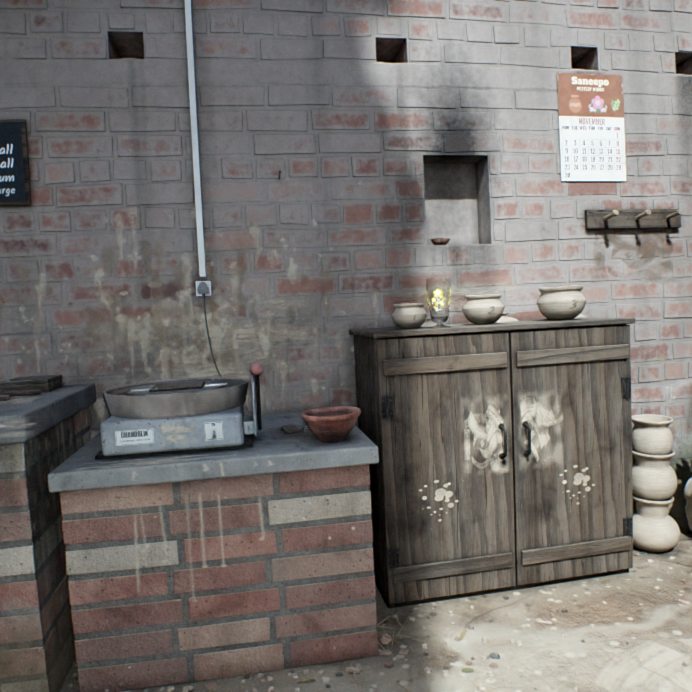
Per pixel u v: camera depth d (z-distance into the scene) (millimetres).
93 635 1509
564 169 2358
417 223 2270
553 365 1946
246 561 1569
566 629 1725
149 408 1563
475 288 2325
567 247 2382
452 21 2254
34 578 1439
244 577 1569
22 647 1437
